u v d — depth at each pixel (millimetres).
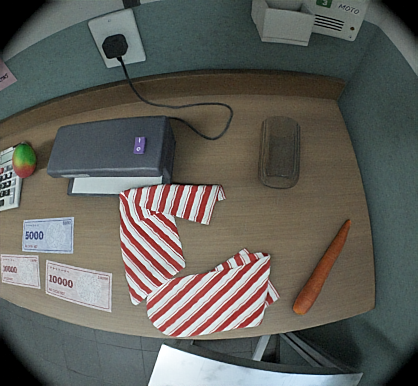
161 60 358
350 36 246
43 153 413
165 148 322
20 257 339
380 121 317
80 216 366
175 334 304
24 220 364
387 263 310
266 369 290
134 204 358
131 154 302
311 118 418
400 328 231
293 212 361
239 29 300
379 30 235
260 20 229
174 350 300
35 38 228
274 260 339
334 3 195
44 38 238
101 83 388
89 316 311
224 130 405
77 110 428
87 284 329
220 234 354
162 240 350
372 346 294
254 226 356
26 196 382
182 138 407
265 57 359
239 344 1056
